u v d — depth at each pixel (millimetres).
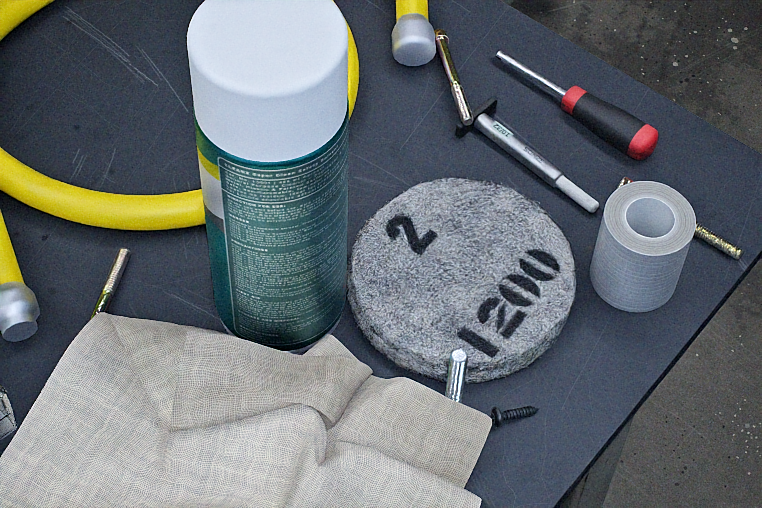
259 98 550
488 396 693
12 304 684
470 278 711
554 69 807
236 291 664
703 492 1661
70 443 671
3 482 659
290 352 700
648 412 1717
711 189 764
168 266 728
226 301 679
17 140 770
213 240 648
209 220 639
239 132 569
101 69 799
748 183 767
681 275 734
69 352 684
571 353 707
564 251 721
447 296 705
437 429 665
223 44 561
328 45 562
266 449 660
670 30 2055
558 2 2079
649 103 796
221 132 575
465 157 772
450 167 768
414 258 717
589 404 692
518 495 665
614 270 701
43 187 731
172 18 821
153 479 663
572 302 707
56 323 708
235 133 571
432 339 692
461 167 768
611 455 972
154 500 657
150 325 678
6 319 685
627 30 2052
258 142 571
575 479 670
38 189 731
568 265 716
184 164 764
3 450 670
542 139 780
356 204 753
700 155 777
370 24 822
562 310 702
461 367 638
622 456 1684
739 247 744
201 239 738
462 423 661
